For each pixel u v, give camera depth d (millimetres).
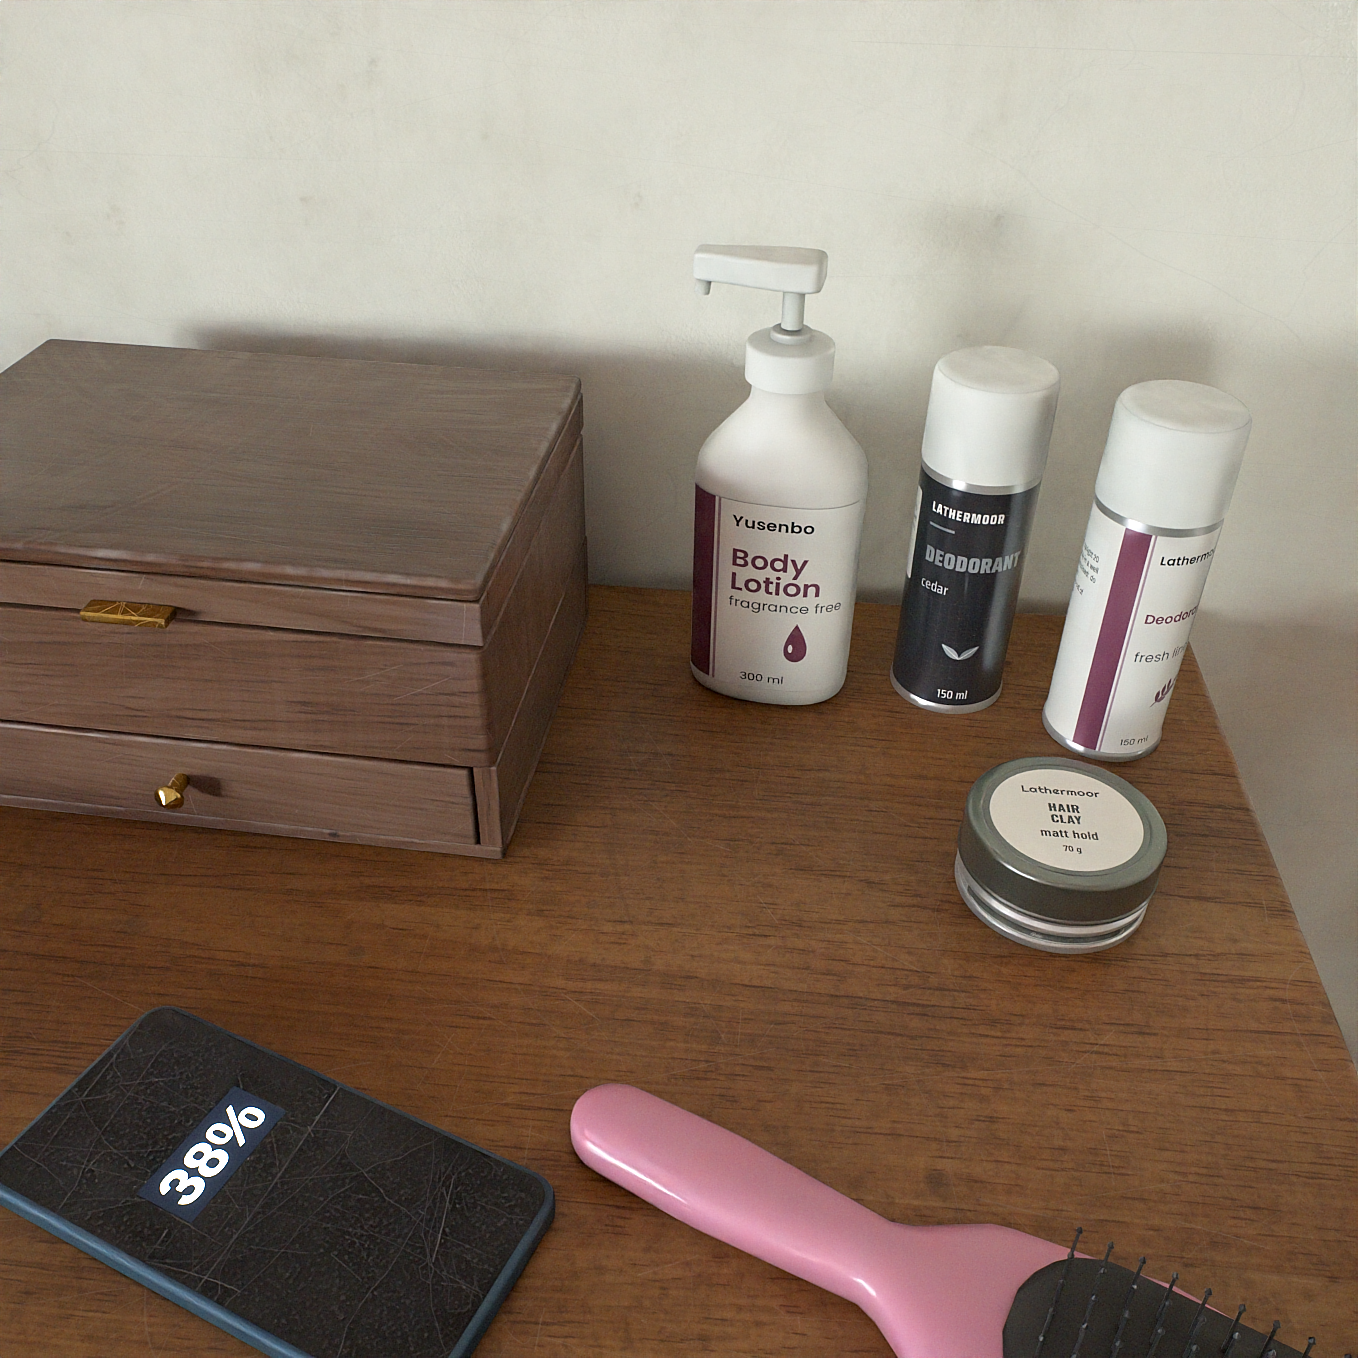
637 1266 357
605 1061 412
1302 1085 410
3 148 567
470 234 569
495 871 480
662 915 464
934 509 516
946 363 496
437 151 550
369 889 472
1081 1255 348
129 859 482
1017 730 555
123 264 593
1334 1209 375
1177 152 521
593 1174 380
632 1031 422
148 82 545
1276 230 535
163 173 566
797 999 434
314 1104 386
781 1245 347
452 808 469
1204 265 546
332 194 565
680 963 446
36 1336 339
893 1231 348
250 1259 347
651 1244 362
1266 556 623
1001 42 504
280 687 446
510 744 476
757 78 521
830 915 465
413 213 566
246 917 459
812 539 512
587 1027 423
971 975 444
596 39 518
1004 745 546
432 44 525
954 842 497
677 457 623
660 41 516
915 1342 326
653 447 621
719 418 609
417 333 599
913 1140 391
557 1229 366
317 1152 373
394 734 452
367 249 577
